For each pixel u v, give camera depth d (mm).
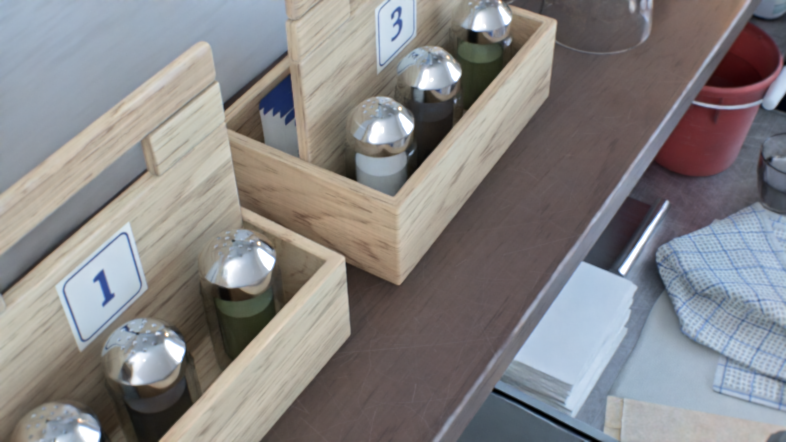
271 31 728
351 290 580
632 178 659
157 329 448
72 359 455
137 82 626
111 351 443
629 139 668
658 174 1416
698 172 1403
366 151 553
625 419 1129
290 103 589
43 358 437
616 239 1328
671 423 1123
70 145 407
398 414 520
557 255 596
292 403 526
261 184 591
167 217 477
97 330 462
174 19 633
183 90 451
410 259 581
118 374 440
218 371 533
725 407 1141
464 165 603
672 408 1140
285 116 589
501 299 573
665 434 1112
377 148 550
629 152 659
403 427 515
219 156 494
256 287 482
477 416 1079
